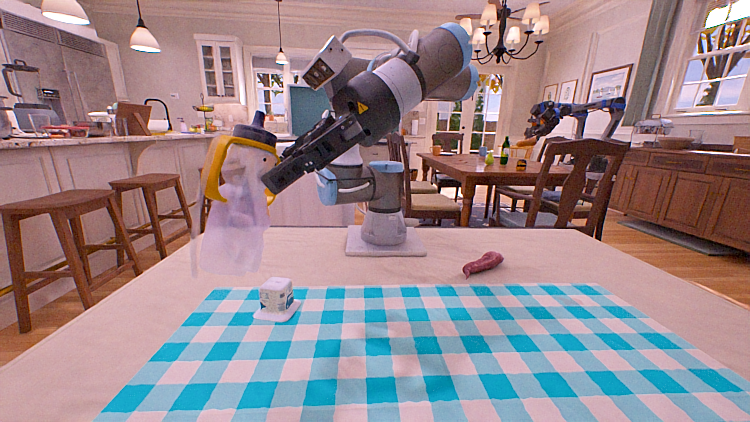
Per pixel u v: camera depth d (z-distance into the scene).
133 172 2.328
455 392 0.348
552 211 2.367
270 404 0.326
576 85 4.828
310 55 5.336
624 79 3.963
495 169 2.066
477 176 2.054
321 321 0.469
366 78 0.319
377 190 0.712
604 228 3.336
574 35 4.891
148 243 2.486
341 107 0.333
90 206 1.513
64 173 1.778
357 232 0.840
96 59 4.203
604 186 1.606
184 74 5.252
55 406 0.318
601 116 4.347
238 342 0.418
